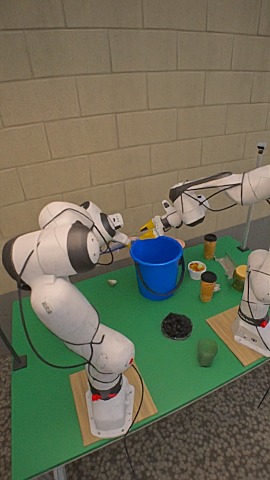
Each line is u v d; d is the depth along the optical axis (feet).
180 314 3.790
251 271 2.898
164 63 4.145
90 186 4.769
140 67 4.033
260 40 4.576
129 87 4.133
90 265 1.610
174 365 3.162
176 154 5.153
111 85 4.008
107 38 3.639
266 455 3.899
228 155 5.696
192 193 2.996
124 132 4.501
